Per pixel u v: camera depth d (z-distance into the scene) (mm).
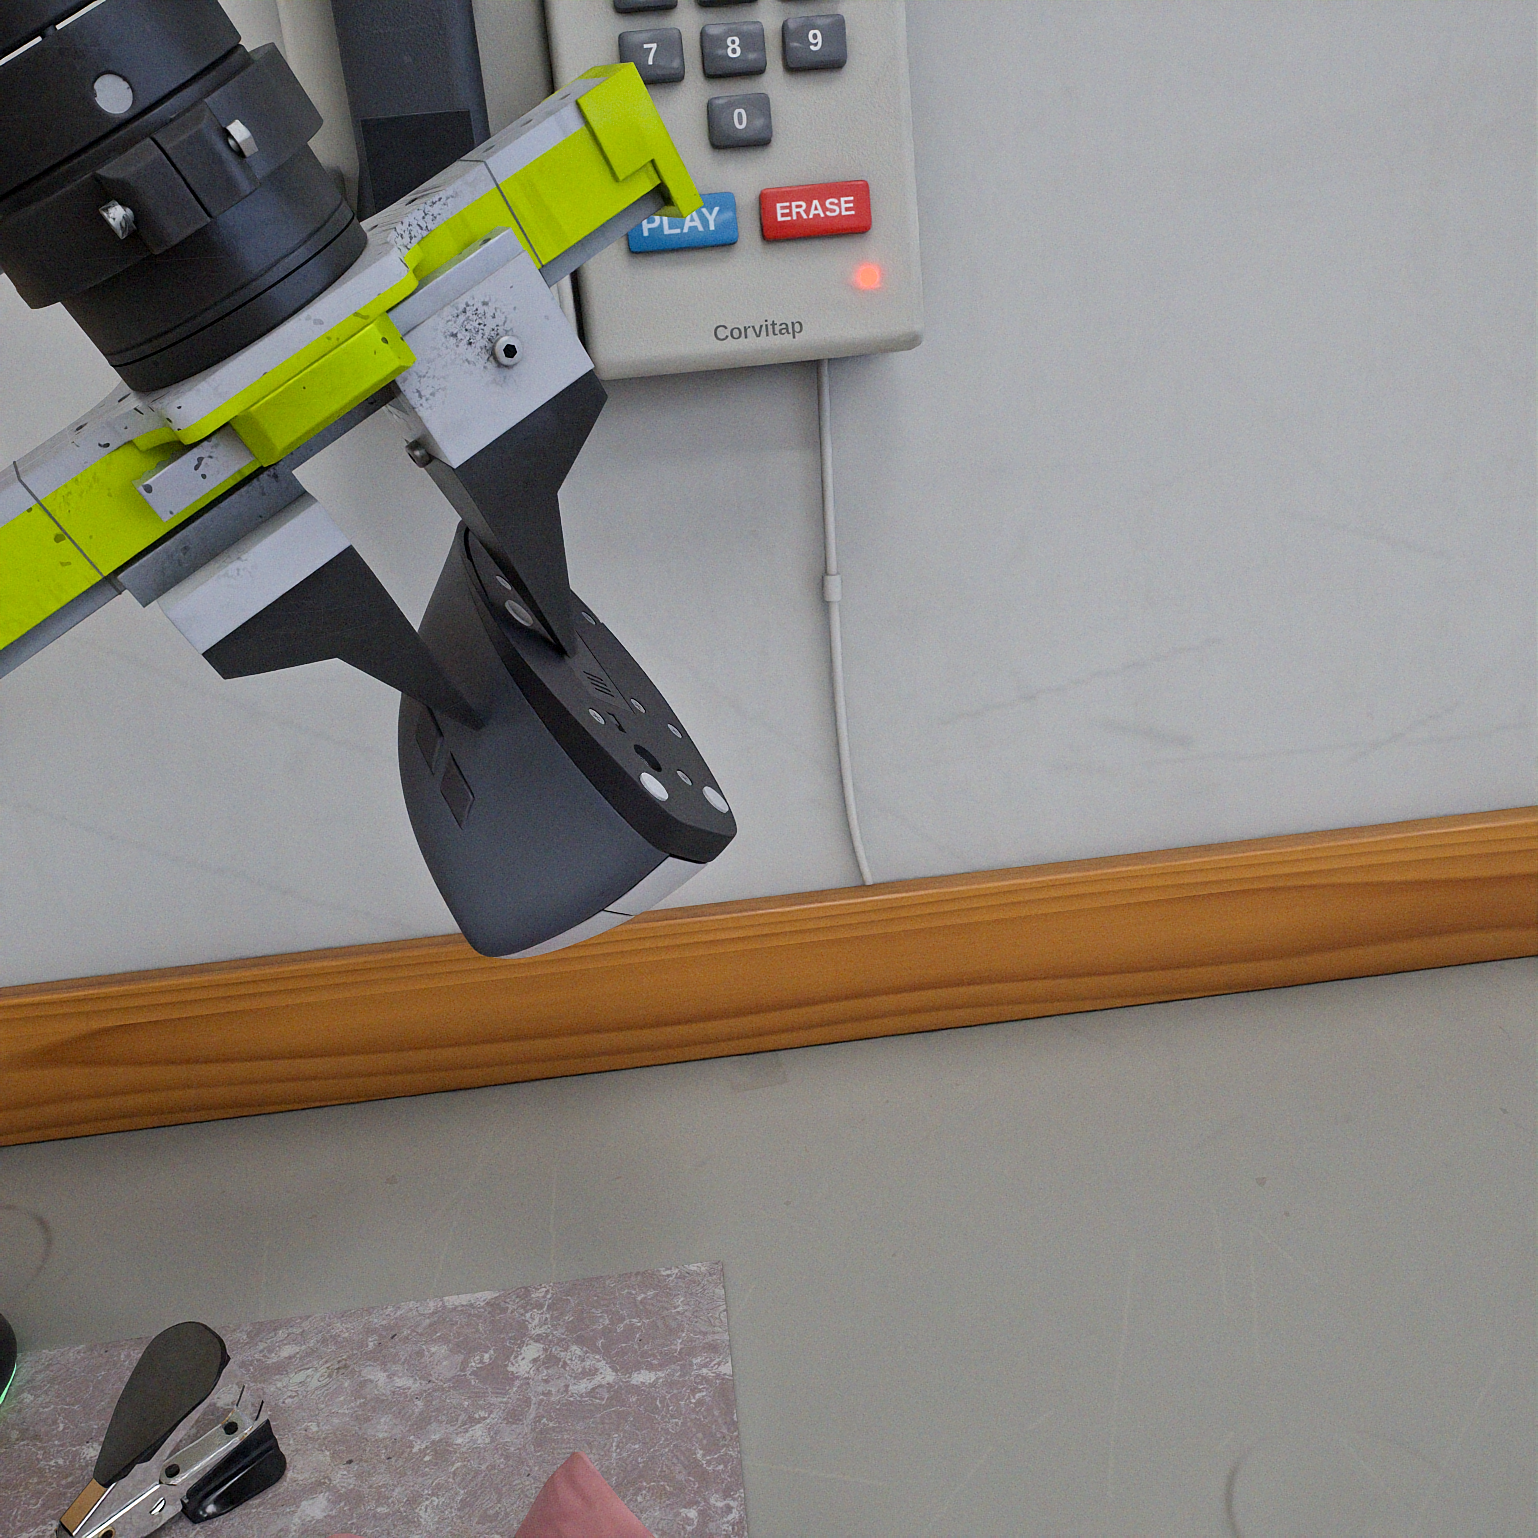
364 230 296
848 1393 449
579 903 331
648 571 564
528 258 291
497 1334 484
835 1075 610
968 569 576
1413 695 614
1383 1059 587
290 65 464
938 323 541
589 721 327
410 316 285
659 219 464
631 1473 426
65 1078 602
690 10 454
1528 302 558
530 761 335
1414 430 573
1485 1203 504
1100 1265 491
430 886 604
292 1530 417
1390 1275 476
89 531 280
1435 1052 589
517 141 293
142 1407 414
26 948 597
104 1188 579
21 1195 580
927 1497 411
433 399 292
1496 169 539
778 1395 450
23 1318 512
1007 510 569
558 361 302
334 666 566
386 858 597
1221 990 640
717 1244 518
